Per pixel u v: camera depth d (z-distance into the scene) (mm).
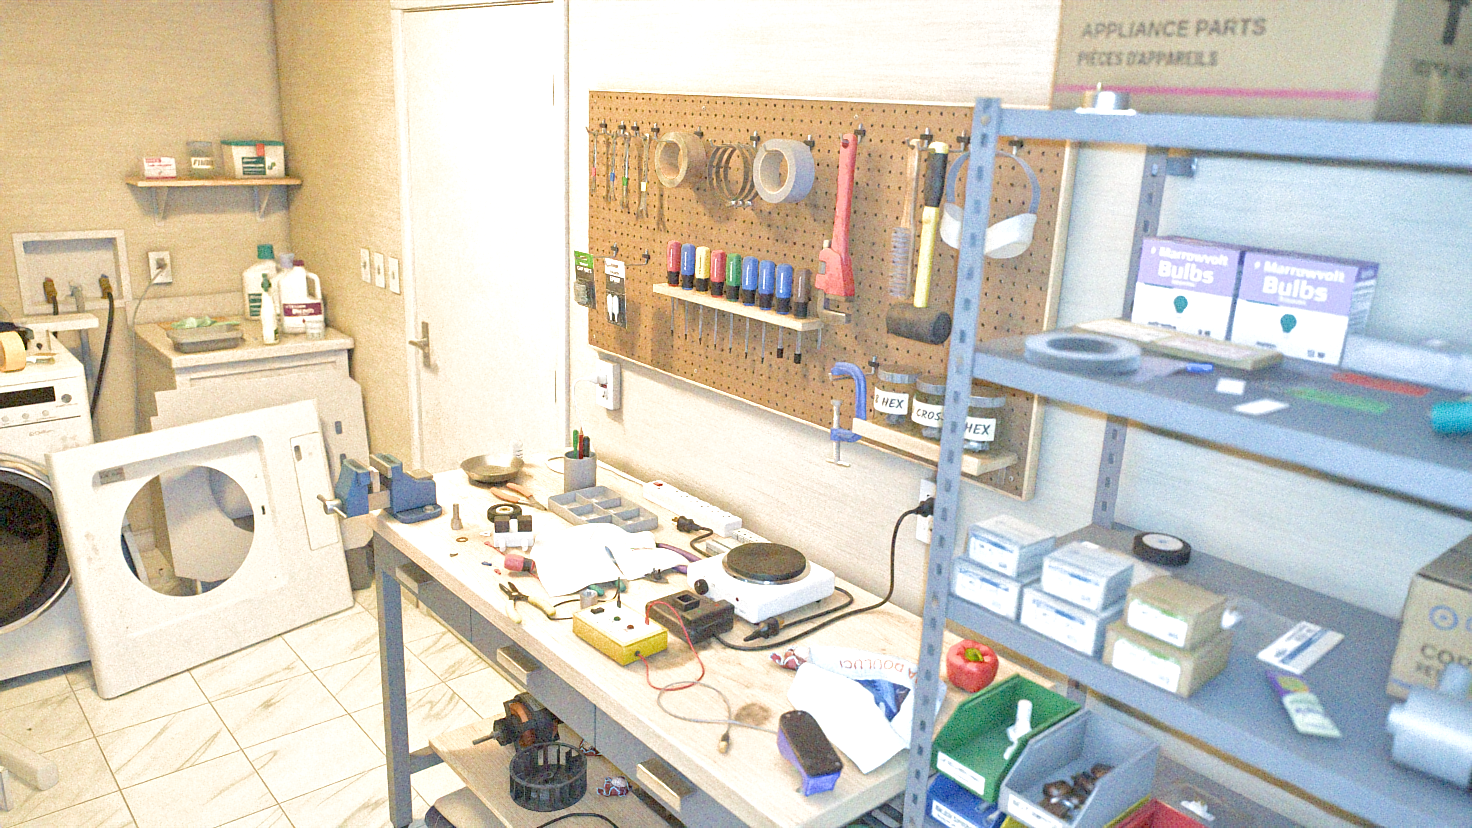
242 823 2720
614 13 2439
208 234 4115
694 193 2279
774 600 1916
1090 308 1638
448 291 3308
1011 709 1562
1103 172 1587
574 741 2767
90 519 3172
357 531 3963
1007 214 1694
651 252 2428
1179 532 1584
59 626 3295
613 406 2660
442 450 3524
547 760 2628
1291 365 1277
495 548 2193
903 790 1607
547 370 2923
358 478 2238
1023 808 1341
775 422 2235
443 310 3356
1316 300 1294
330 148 3849
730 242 2214
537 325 2926
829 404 2066
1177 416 1093
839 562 2153
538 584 2050
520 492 2496
